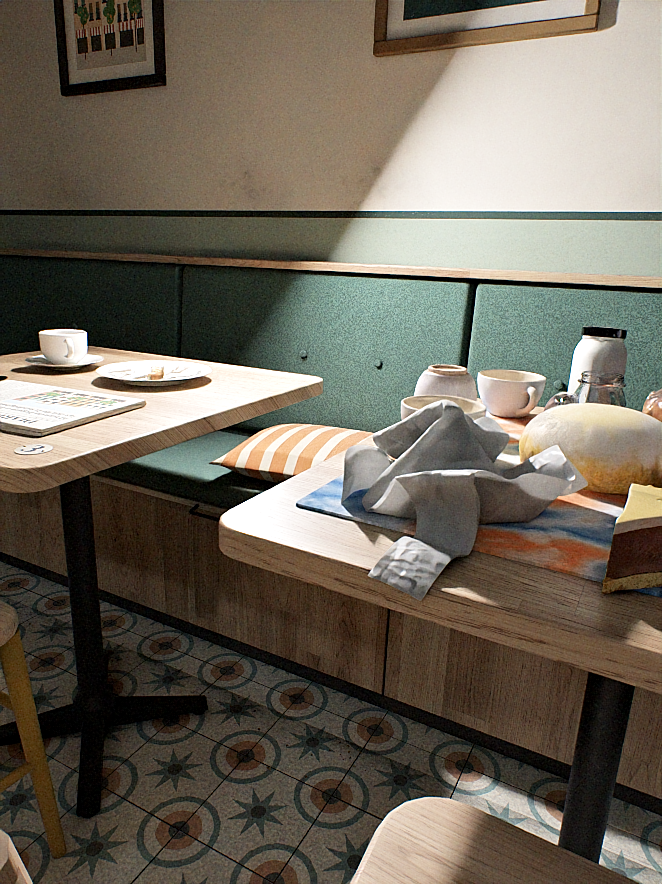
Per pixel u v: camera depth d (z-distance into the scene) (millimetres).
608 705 762
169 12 1741
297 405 1738
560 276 1364
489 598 458
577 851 829
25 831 1097
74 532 1179
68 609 1773
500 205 1453
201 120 1774
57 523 1771
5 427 822
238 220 1794
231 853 1071
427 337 1534
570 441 682
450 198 1503
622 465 656
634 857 1093
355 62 1533
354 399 1653
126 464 1569
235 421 1006
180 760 1263
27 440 785
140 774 1225
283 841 1097
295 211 1703
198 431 927
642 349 1320
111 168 1966
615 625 430
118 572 1695
